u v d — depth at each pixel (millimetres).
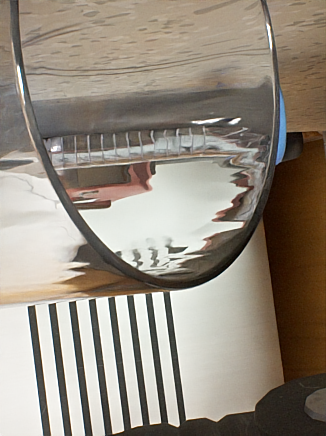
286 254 913
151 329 798
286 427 88
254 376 851
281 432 87
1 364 725
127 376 782
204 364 824
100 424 765
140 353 790
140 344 792
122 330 784
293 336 914
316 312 891
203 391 820
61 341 754
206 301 831
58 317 754
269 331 865
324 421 88
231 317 844
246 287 856
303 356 907
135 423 782
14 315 734
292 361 918
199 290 828
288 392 94
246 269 858
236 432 89
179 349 812
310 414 89
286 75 273
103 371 770
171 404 802
